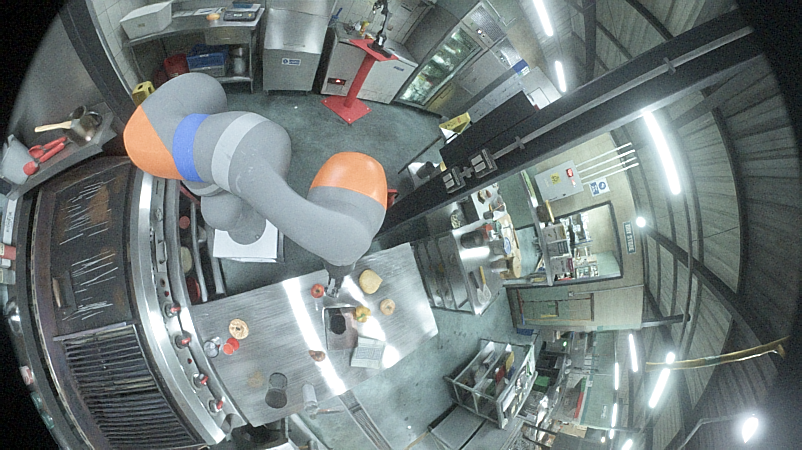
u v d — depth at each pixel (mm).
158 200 329
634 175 1953
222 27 431
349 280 839
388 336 863
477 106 3243
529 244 4299
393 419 1250
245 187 172
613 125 236
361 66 1407
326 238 200
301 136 1543
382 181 255
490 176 594
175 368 187
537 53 1942
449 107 2772
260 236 766
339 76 1581
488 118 528
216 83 150
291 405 483
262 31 903
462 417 1374
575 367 2587
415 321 977
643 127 983
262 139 168
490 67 1825
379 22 1359
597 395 1546
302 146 1531
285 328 610
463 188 706
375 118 2180
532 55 2020
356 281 857
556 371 2711
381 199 250
